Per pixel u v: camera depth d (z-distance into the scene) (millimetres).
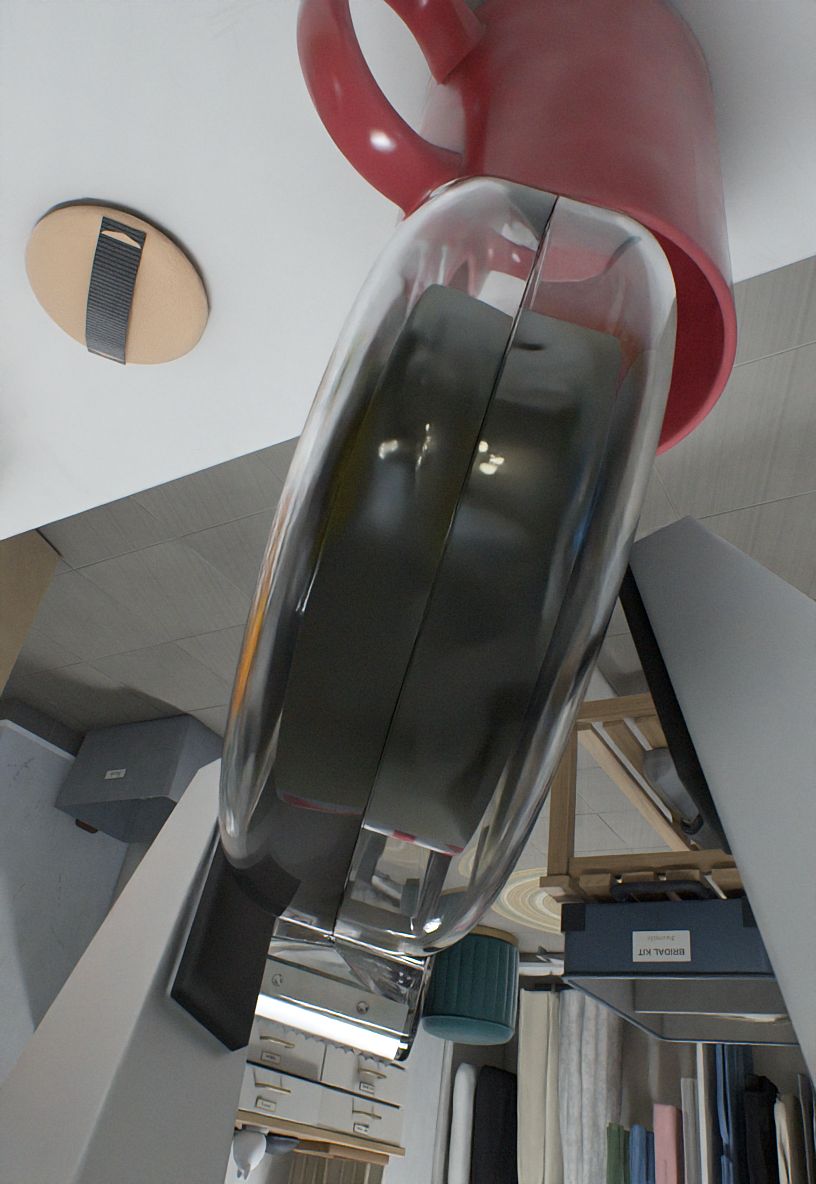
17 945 2366
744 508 1487
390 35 241
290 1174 3026
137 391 365
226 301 321
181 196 289
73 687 2392
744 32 229
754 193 264
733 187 263
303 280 310
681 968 1502
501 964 3771
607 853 2919
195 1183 66
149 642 2132
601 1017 4011
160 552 1813
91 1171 59
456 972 3731
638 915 1587
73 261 301
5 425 392
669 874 1571
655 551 82
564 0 212
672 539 82
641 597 77
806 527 1505
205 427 377
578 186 170
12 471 419
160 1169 64
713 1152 3411
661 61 205
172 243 298
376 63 247
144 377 358
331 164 273
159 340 325
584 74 193
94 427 386
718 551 76
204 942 76
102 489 421
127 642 2146
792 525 1505
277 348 336
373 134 178
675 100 199
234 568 1826
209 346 340
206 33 246
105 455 400
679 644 68
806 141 249
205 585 1893
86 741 2578
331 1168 2977
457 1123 3842
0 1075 2263
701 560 76
